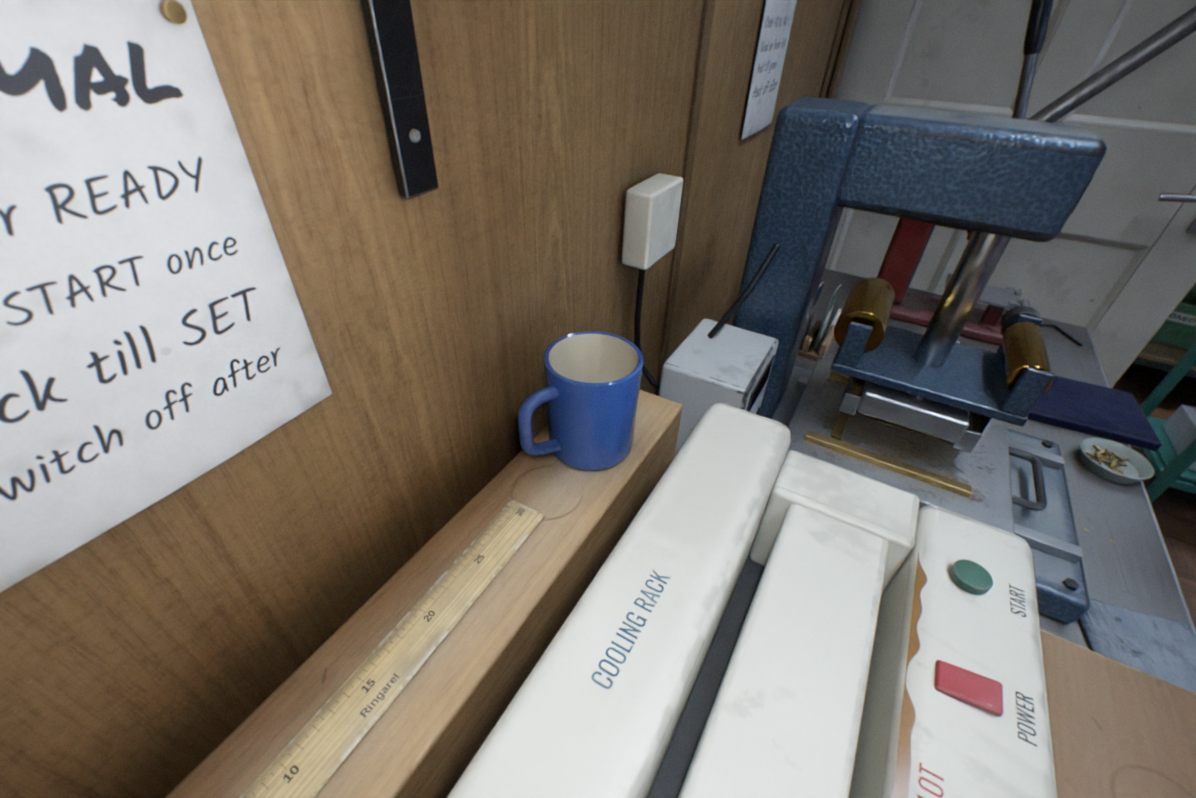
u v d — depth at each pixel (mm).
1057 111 503
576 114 418
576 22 381
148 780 282
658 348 800
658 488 350
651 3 460
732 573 308
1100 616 565
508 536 388
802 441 675
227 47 204
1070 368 974
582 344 451
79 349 192
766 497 359
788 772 243
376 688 301
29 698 220
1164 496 1825
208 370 233
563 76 388
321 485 318
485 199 359
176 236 206
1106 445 785
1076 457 779
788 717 261
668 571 297
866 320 592
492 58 323
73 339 189
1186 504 1798
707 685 359
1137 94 1102
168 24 184
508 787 214
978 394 581
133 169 188
